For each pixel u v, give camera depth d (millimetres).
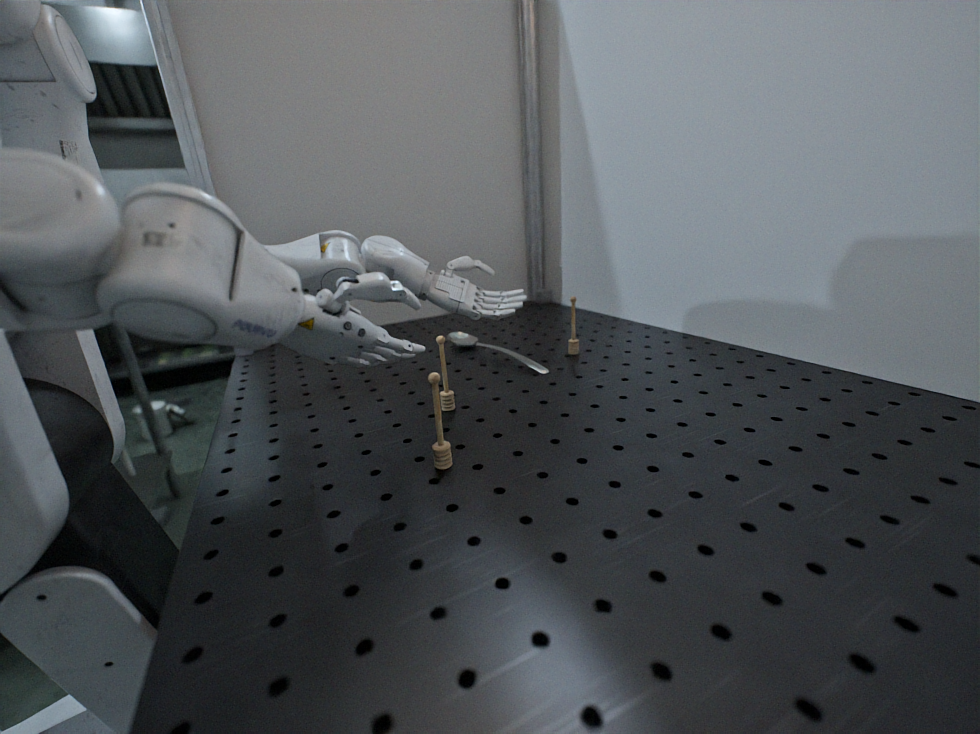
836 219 618
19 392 342
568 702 237
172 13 839
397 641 280
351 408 648
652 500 395
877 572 303
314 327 389
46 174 257
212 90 895
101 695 431
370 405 654
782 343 722
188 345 3466
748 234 736
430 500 419
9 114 479
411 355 528
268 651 279
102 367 480
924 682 234
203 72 882
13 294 275
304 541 376
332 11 950
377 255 696
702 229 813
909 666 242
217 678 265
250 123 938
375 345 454
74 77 491
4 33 434
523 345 898
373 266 708
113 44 2413
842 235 616
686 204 832
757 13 656
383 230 1119
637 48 861
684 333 896
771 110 666
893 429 481
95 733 570
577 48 1008
